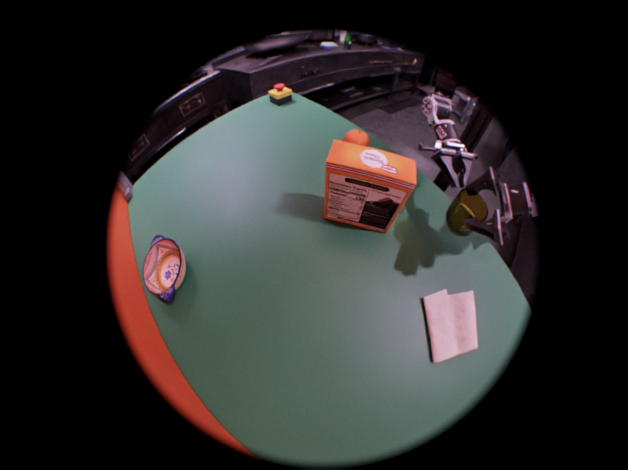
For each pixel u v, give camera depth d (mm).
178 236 457
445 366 354
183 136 1324
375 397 335
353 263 442
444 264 445
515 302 402
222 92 970
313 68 1138
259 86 1021
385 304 410
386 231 462
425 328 389
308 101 691
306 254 447
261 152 566
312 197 503
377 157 323
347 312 403
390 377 351
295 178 526
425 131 1884
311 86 1301
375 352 372
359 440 292
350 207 416
